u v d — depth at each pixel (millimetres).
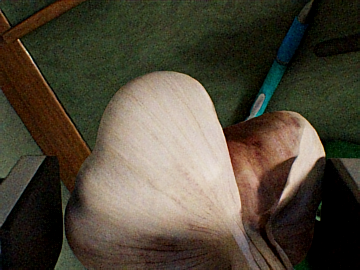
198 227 113
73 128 622
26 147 665
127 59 528
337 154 436
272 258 114
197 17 464
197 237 114
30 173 115
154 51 506
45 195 117
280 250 117
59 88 599
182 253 116
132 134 112
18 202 102
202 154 109
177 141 109
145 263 118
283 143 126
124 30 511
